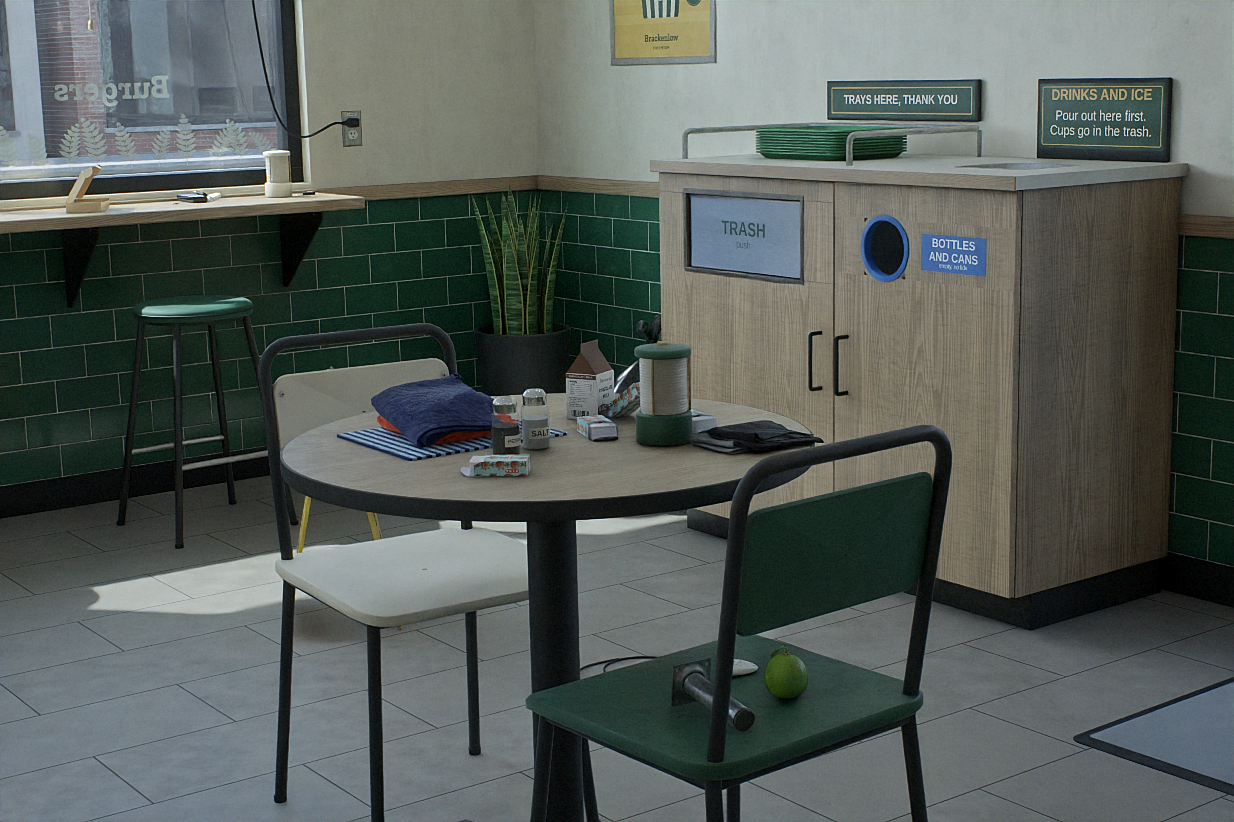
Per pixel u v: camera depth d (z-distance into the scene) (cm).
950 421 422.2
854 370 445.9
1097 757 344.0
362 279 612.5
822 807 323.6
